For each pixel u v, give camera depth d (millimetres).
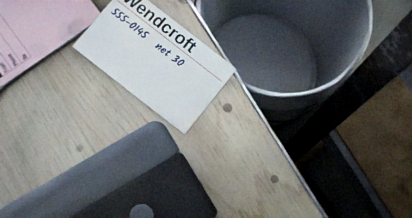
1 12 647
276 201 626
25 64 637
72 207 421
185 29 652
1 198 618
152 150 429
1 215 419
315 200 628
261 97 1228
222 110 641
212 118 639
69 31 645
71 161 627
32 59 638
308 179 1418
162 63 645
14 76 635
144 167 427
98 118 636
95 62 640
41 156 627
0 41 641
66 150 628
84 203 422
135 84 640
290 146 1288
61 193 422
